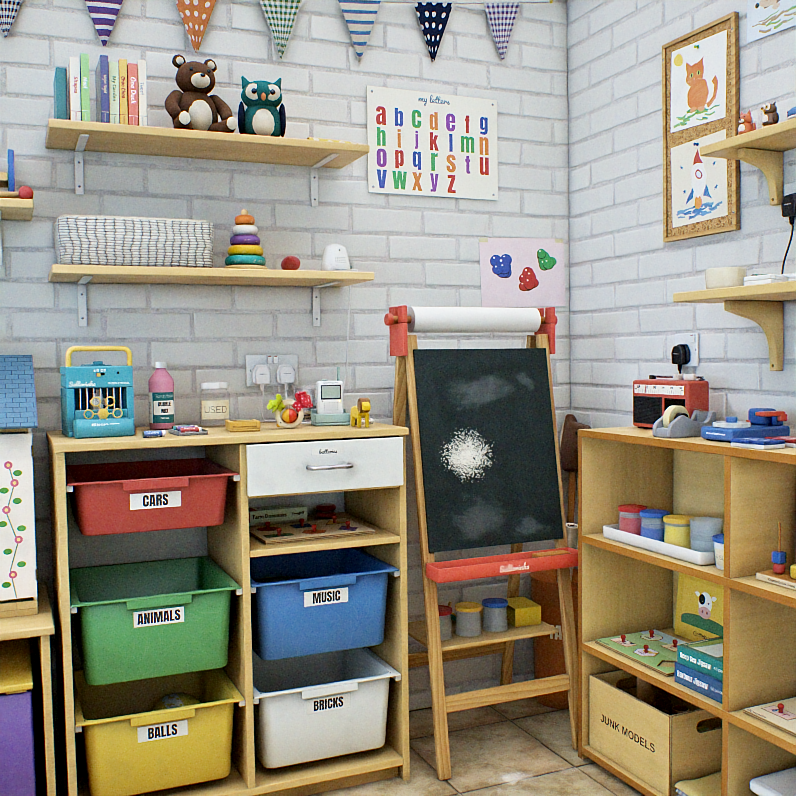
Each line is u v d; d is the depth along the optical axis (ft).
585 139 9.017
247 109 7.533
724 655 6.081
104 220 6.770
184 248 7.019
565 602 7.946
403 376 7.884
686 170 7.618
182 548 7.826
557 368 9.309
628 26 8.329
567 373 9.359
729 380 7.301
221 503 6.712
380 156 8.435
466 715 8.654
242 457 6.693
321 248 8.263
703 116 7.408
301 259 8.198
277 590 6.879
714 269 6.538
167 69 7.663
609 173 8.667
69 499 7.443
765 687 6.187
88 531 6.356
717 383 7.426
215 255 7.889
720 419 7.418
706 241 7.503
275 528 7.451
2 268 7.208
